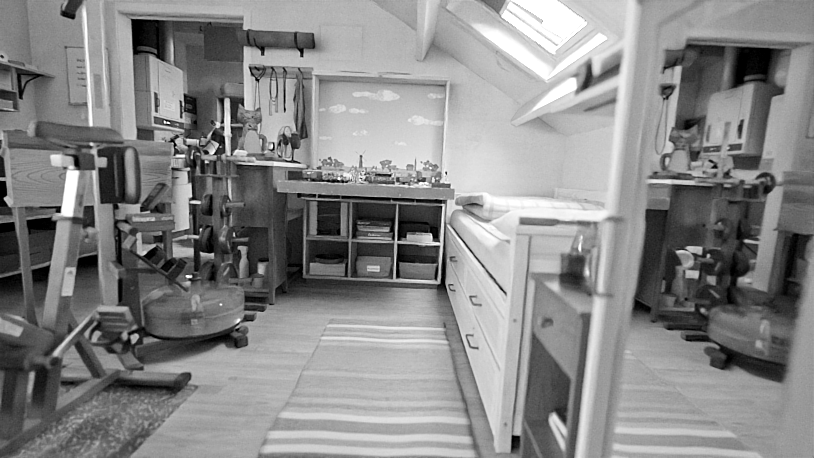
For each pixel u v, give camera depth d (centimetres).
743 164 44.1
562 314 90.9
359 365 174.9
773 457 39.1
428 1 202.7
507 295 118.7
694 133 52.0
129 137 325.2
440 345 198.6
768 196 40.8
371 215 323.7
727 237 45.8
